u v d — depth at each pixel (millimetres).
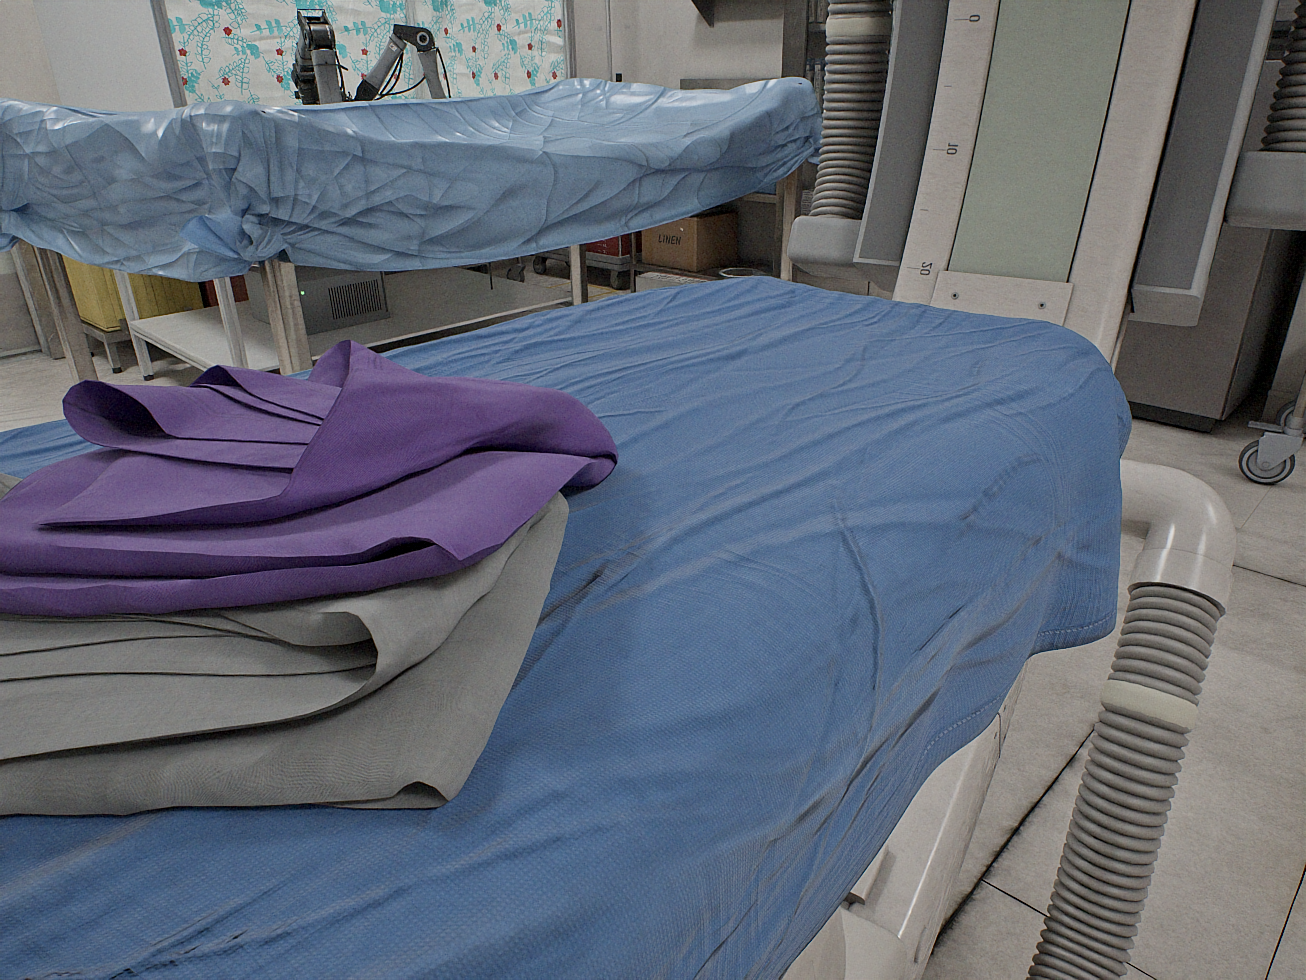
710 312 625
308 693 227
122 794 205
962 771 901
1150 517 920
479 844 197
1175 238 1032
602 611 283
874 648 294
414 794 209
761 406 453
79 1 2556
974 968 1134
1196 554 874
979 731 395
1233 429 2756
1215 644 1750
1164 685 839
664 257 4326
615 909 194
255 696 226
